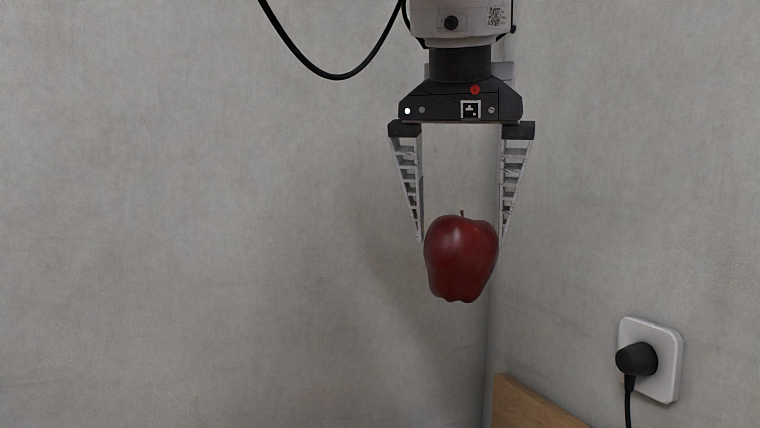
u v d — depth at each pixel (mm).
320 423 898
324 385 893
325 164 853
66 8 706
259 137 812
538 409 832
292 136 829
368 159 877
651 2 670
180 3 753
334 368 896
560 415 791
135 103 747
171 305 793
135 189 759
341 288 885
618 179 719
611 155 729
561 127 816
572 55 793
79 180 733
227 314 824
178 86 764
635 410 698
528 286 889
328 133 849
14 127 700
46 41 702
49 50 704
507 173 937
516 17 911
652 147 671
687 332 630
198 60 770
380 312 915
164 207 775
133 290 773
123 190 754
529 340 888
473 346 989
